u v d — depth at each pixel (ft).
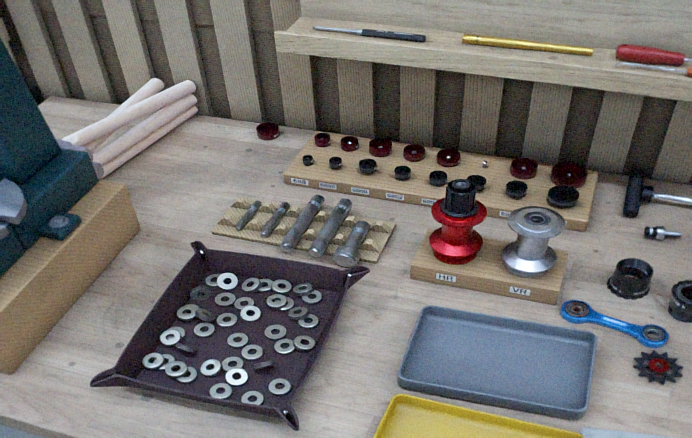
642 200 3.585
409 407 2.758
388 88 3.951
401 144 3.957
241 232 3.537
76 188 3.255
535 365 2.890
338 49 3.285
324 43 3.283
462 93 3.835
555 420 2.704
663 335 2.947
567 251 3.248
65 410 2.812
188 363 2.961
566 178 3.658
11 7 4.216
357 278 3.187
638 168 3.670
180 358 2.982
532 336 3.003
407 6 3.352
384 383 2.864
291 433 2.706
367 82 3.889
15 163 3.018
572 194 3.487
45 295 3.037
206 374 2.889
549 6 3.146
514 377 2.850
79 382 2.914
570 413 2.659
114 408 2.814
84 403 2.836
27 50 4.442
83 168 3.266
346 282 3.129
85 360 3.000
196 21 3.973
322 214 3.539
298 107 4.158
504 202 3.556
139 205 3.763
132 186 3.889
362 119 4.087
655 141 3.696
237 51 3.986
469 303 3.169
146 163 4.044
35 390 2.889
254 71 4.061
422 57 3.188
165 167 4.008
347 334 3.061
